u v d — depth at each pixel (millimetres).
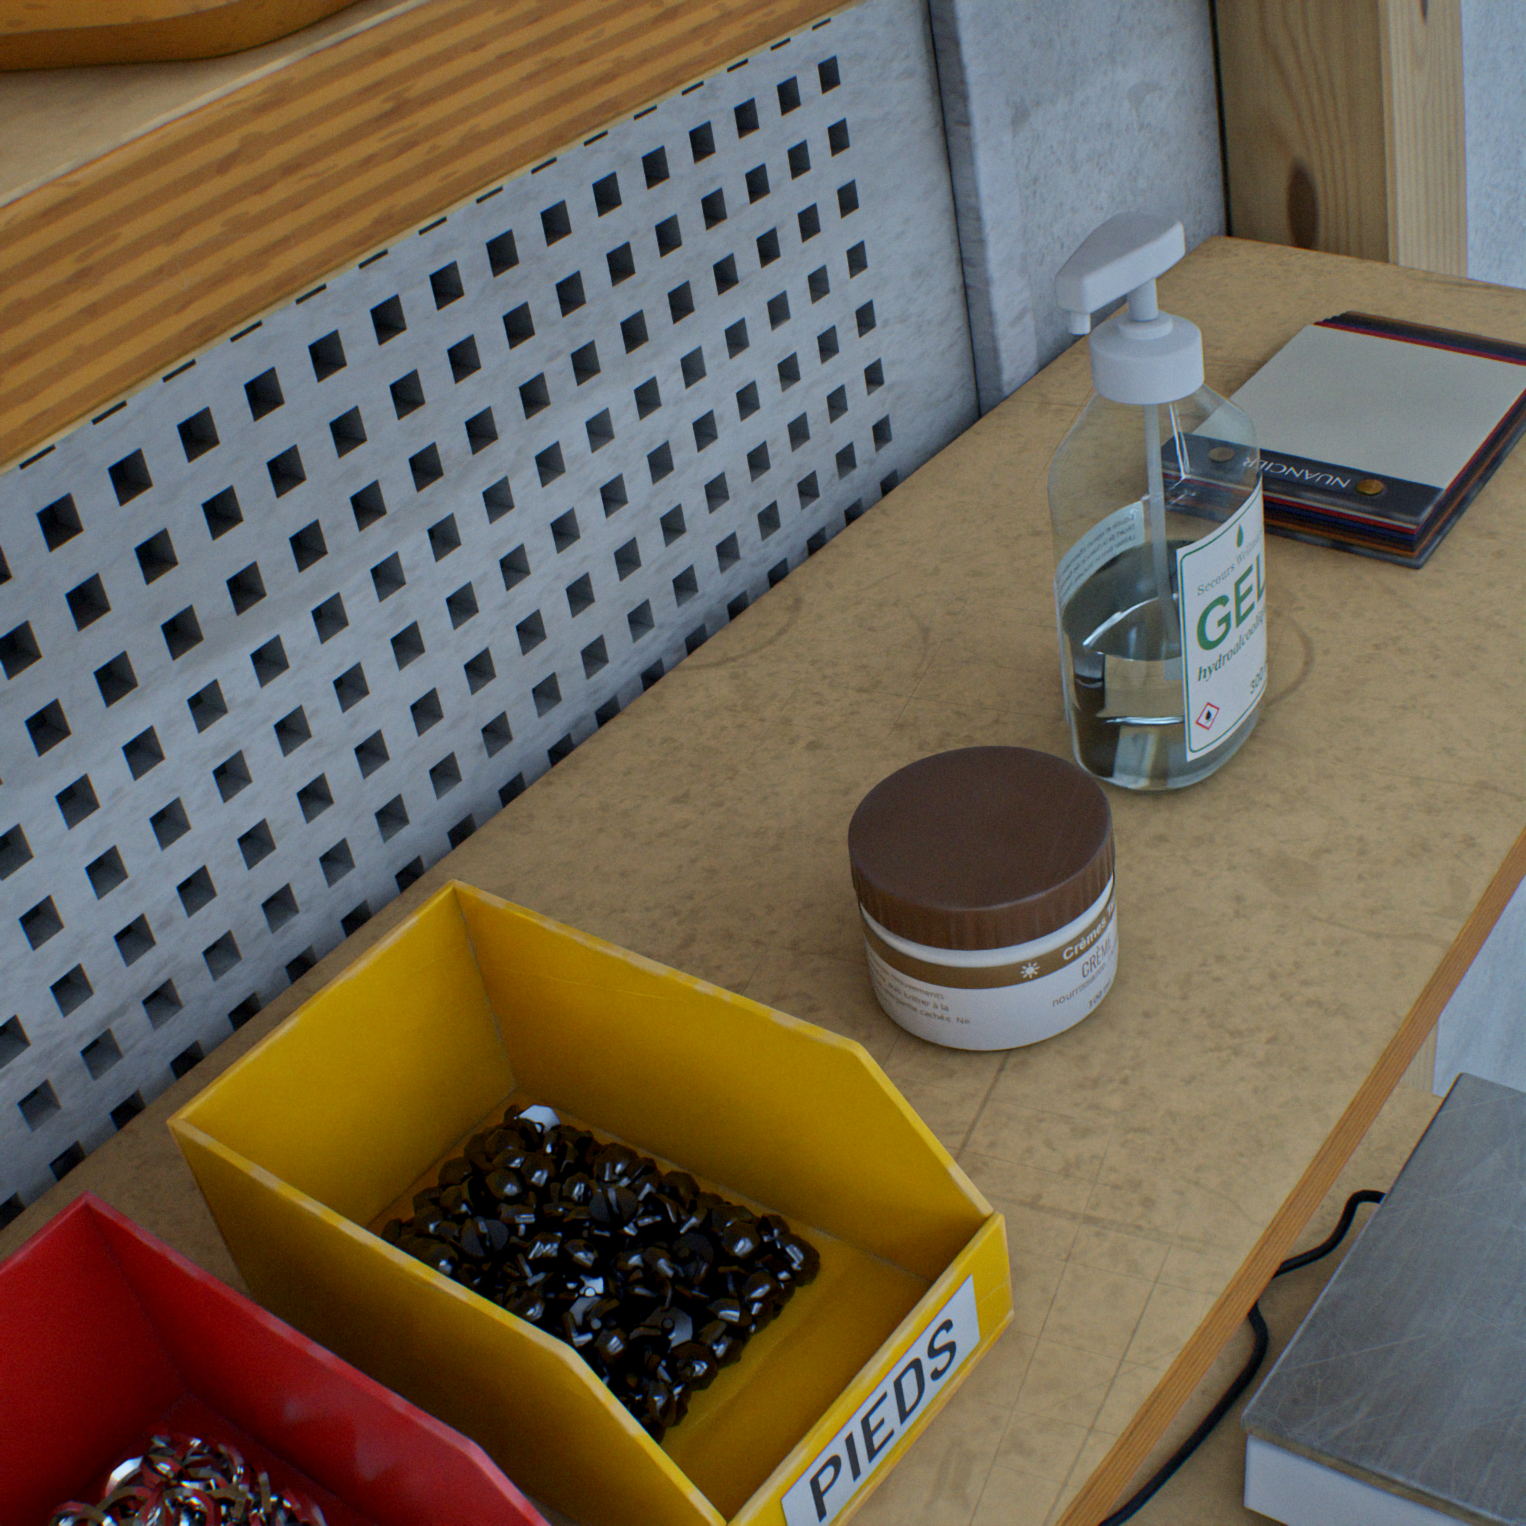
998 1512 429
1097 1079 531
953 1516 430
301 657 607
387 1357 456
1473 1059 1868
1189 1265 476
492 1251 473
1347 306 883
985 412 868
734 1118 494
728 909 612
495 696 679
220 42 178
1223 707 610
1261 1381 1048
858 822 549
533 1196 497
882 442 824
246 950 618
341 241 185
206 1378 464
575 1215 487
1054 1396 452
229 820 600
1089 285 526
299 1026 485
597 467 690
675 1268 473
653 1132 523
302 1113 493
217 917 606
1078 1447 439
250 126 173
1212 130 979
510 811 670
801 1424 452
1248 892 581
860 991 574
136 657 557
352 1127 509
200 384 550
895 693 690
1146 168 935
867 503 822
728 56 221
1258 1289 487
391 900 664
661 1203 486
